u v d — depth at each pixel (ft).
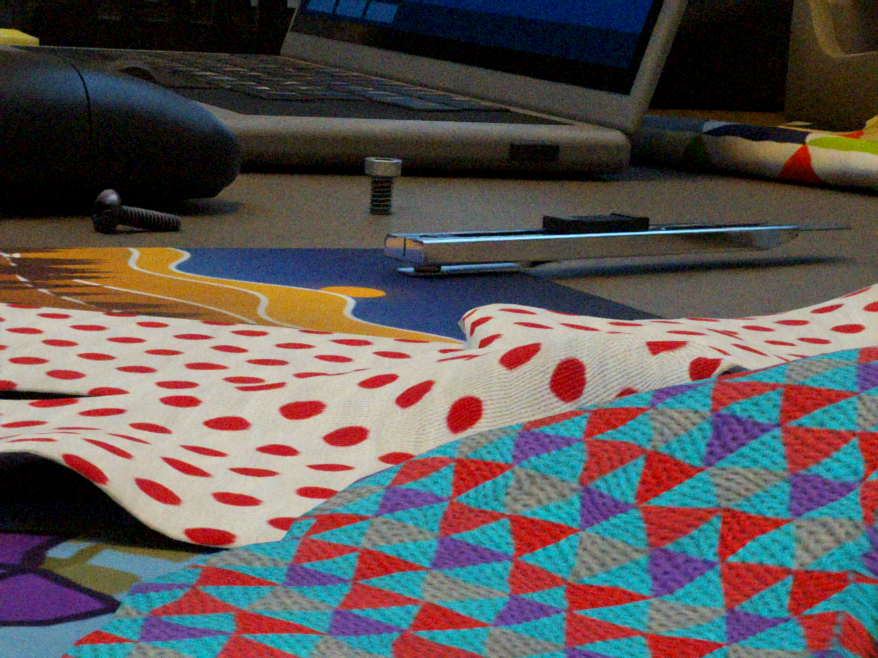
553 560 0.874
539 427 0.974
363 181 2.456
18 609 0.894
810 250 2.132
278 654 0.767
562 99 2.753
